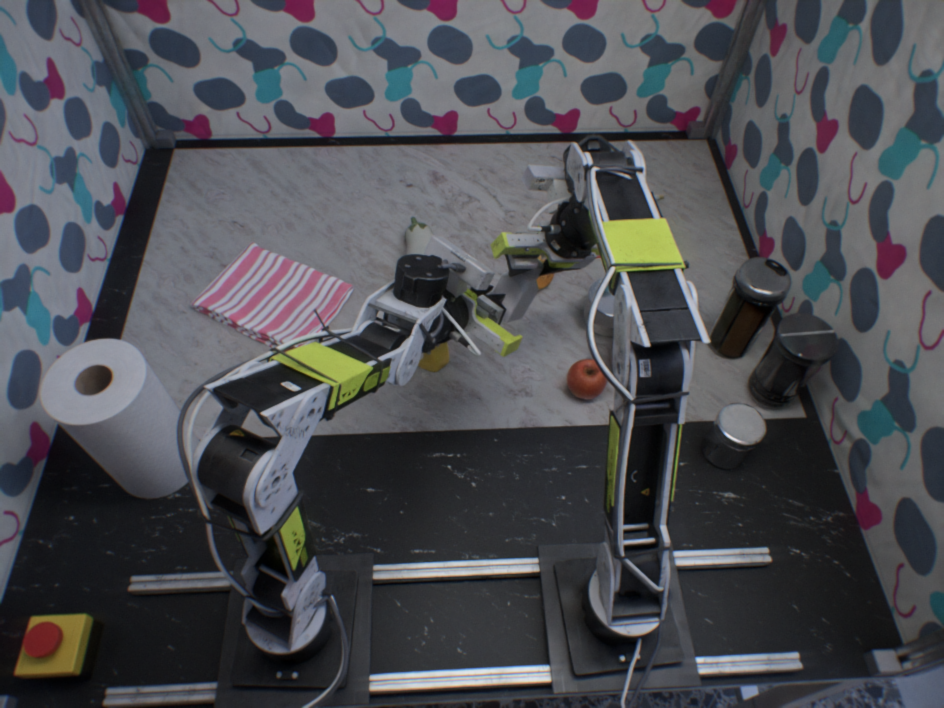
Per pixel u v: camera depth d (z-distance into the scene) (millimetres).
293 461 612
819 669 915
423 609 947
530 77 1394
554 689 871
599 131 1511
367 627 908
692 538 1010
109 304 1226
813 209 1125
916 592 906
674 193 1410
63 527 1001
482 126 1485
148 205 1362
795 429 1114
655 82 1418
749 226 1358
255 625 822
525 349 1189
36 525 1001
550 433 1101
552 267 1014
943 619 858
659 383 686
